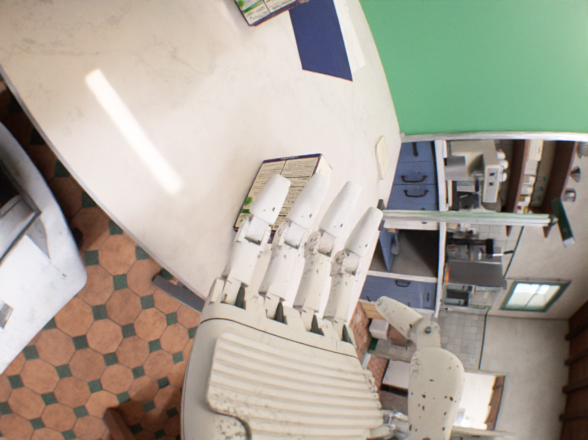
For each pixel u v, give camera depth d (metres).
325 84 0.377
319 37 0.360
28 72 0.080
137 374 0.752
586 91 0.343
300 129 0.321
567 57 0.327
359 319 2.727
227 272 0.109
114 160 0.142
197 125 0.196
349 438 0.062
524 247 1.636
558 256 1.455
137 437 0.682
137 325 0.783
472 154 1.180
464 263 1.772
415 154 1.011
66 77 0.103
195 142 0.196
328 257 0.137
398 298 2.073
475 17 0.428
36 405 0.388
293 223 0.131
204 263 0.208
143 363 0.782
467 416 3.268
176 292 0.725
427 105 0.719
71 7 0.088
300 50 0.315
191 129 0.192
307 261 0.134
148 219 0.166
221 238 0.224
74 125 0.115
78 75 0.110
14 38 0.063
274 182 0.121
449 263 1.846
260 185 0.243
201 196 0.205
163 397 0.830
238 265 0.111
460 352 2.506
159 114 0.166
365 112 0.533
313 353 0.091
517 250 1.703
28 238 0.284
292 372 0.075
